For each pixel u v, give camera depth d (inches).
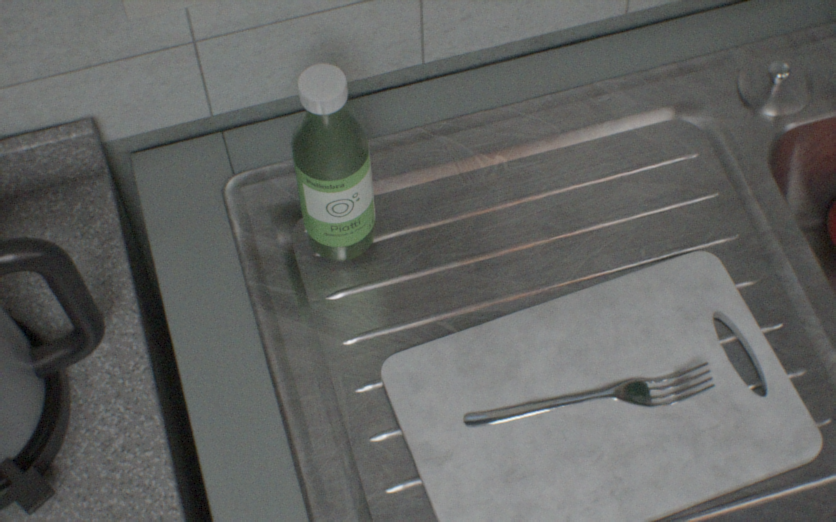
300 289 46.33
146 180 48.82
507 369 44.06
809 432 42.61
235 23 46.77
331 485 42.42
